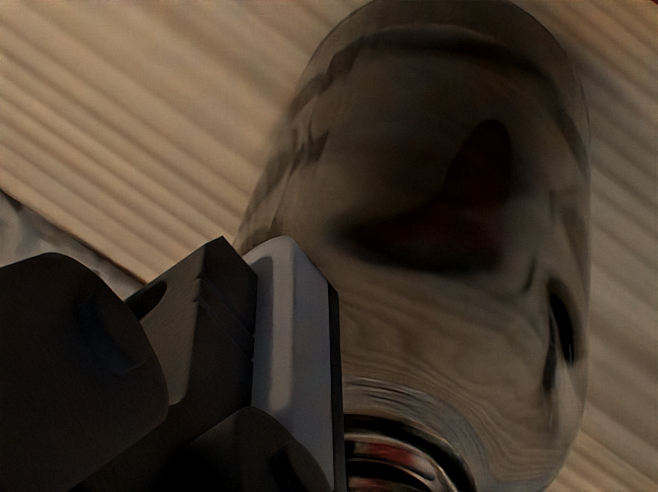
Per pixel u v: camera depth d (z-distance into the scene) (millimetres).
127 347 92
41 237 235
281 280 138
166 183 226
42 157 226
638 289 227
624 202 220
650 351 233
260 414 108
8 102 222
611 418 240
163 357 121
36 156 226
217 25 213
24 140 225
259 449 105
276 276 139
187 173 225
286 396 120
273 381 123
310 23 211
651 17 206
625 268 226
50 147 225
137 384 94
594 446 243
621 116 214
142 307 136
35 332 86
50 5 214
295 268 138
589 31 208
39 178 228
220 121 220
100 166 226
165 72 217
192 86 218
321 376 128
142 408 93
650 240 223
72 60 218
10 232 231
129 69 218
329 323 138
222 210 228
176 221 230
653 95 211
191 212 228
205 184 226
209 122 221
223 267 135
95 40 216
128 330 93
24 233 233
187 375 115
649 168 217
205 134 222
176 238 231
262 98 218
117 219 230
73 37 216
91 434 85
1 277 86
